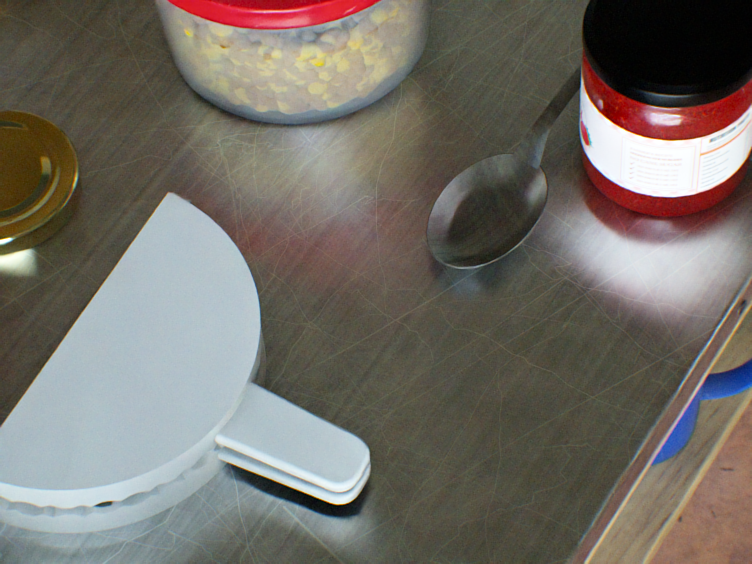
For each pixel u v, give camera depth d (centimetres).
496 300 83.0
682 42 79.2
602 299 82.7
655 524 144.0
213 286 80.1
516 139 87.2
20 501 77.7
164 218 81.7
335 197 86.1
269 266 84.5
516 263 83.8
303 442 77.4
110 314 79.5
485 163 85.6
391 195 86.0
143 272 80.5
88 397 77.7
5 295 84.4
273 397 78.4
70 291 84.4
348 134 87.8
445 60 89.6
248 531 78.1
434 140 87.4
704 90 78.1
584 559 78.6
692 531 171.3
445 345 82.0
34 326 83.6
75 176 86.1
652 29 79.6
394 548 77.4
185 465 77.3
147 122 88.8
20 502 77.7
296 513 78.4
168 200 82.2
